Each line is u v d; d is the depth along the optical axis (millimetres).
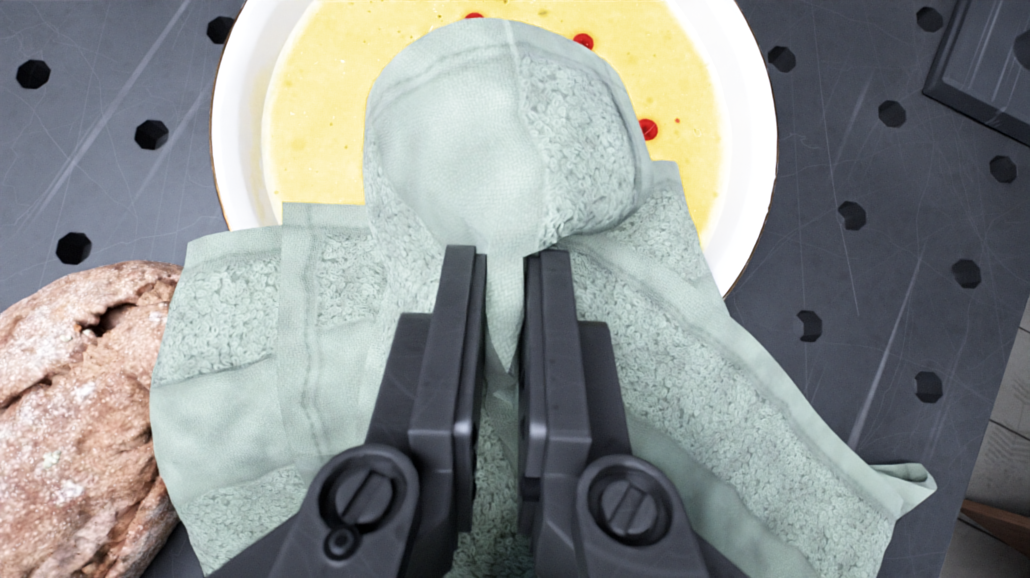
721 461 130
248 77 142
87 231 184
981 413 193
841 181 205
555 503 60
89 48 195
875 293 198
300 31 151
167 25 198
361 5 154
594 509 56
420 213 100
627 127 104
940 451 190
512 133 86
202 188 189
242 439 129
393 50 152
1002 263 203
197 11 200
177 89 194
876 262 200
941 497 187
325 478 56
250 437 129
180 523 171
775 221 200
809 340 198
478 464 109
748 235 140
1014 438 990
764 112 146
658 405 119
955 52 204
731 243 141
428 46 93
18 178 185
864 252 200
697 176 152
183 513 135
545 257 85
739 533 135
